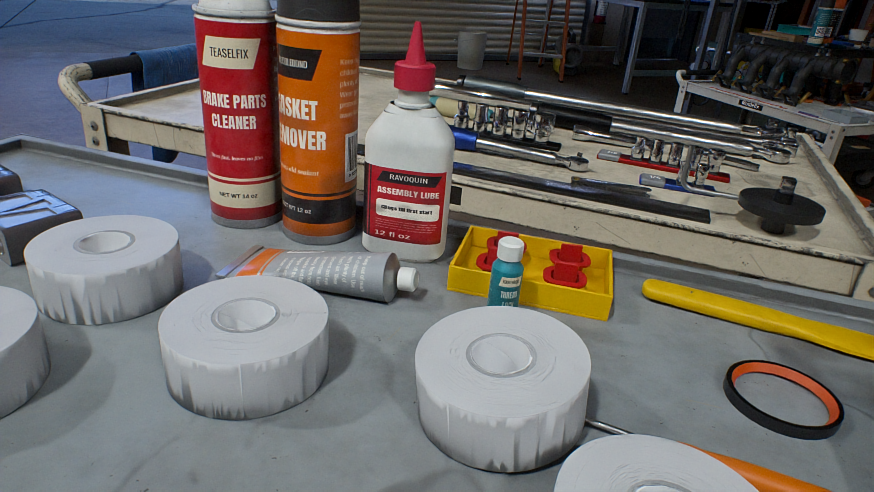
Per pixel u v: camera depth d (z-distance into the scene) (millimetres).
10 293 362
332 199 521
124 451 311
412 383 377
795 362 430
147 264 409
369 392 366
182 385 333
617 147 903
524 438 302
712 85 2871
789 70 2614
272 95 521
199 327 347
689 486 268
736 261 617
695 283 523
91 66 939
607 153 838
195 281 466
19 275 454
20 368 328
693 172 800
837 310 497
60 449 309
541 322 363
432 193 490
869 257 579
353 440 330
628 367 410
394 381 378
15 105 3851
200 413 336
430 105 479
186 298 373
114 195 600
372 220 510
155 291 421
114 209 571
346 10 463
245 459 312
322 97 480
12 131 3390
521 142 868
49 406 335
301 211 524
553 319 365
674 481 270
